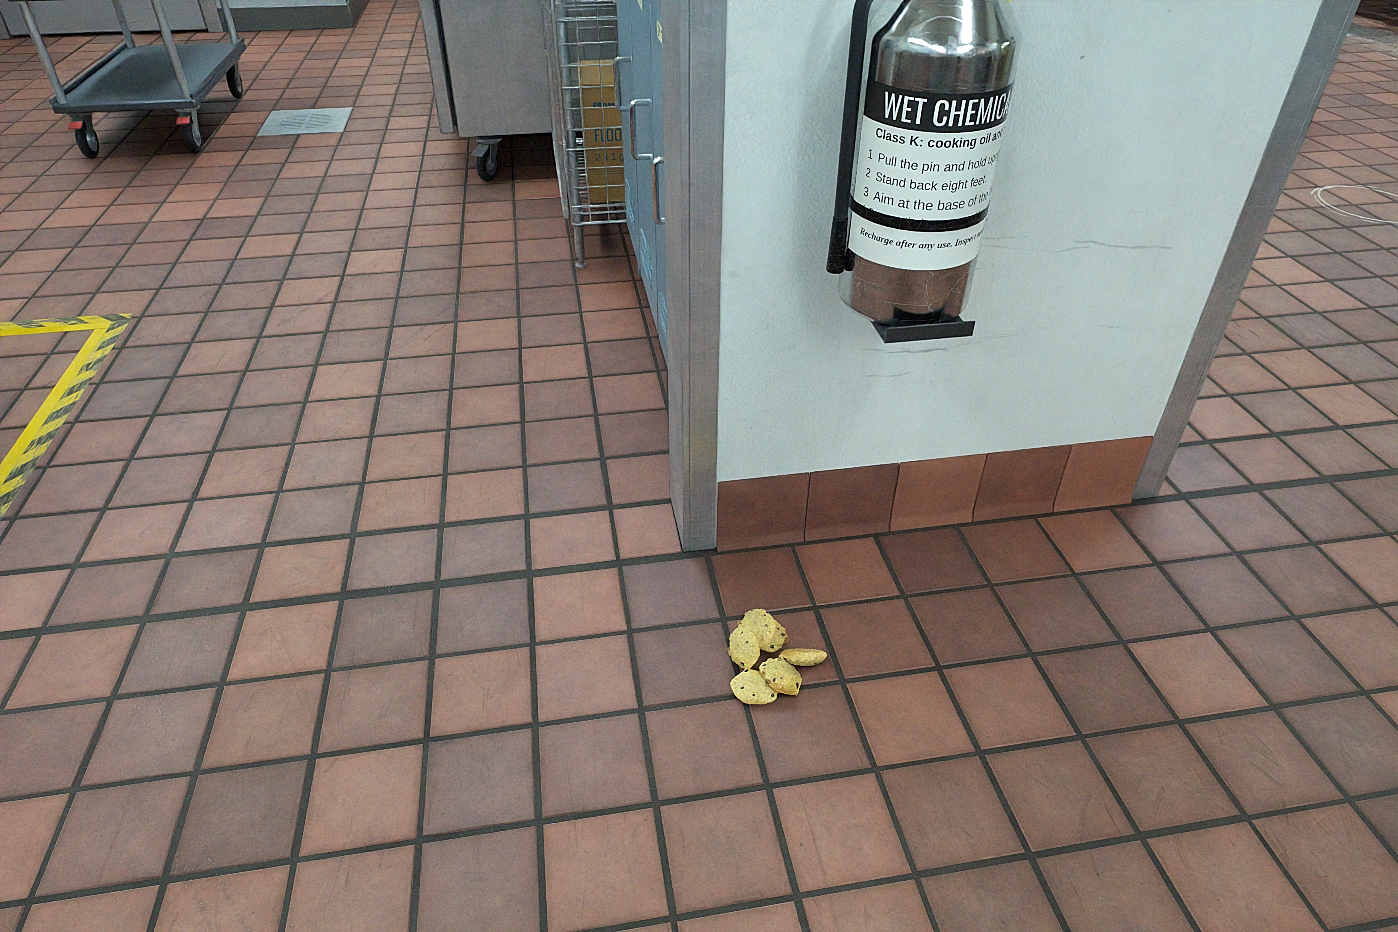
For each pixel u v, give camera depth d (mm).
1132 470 1681
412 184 2985
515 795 1231
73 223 2721
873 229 1123
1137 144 1285
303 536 1637
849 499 1600
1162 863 1161
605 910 1109
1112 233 1368
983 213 1118
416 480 1765
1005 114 1053
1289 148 1329
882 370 1448
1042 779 1256
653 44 1537
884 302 1166
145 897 1118
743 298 1325
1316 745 1302
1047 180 1295
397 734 1307
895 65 1005
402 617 1485
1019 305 1418
